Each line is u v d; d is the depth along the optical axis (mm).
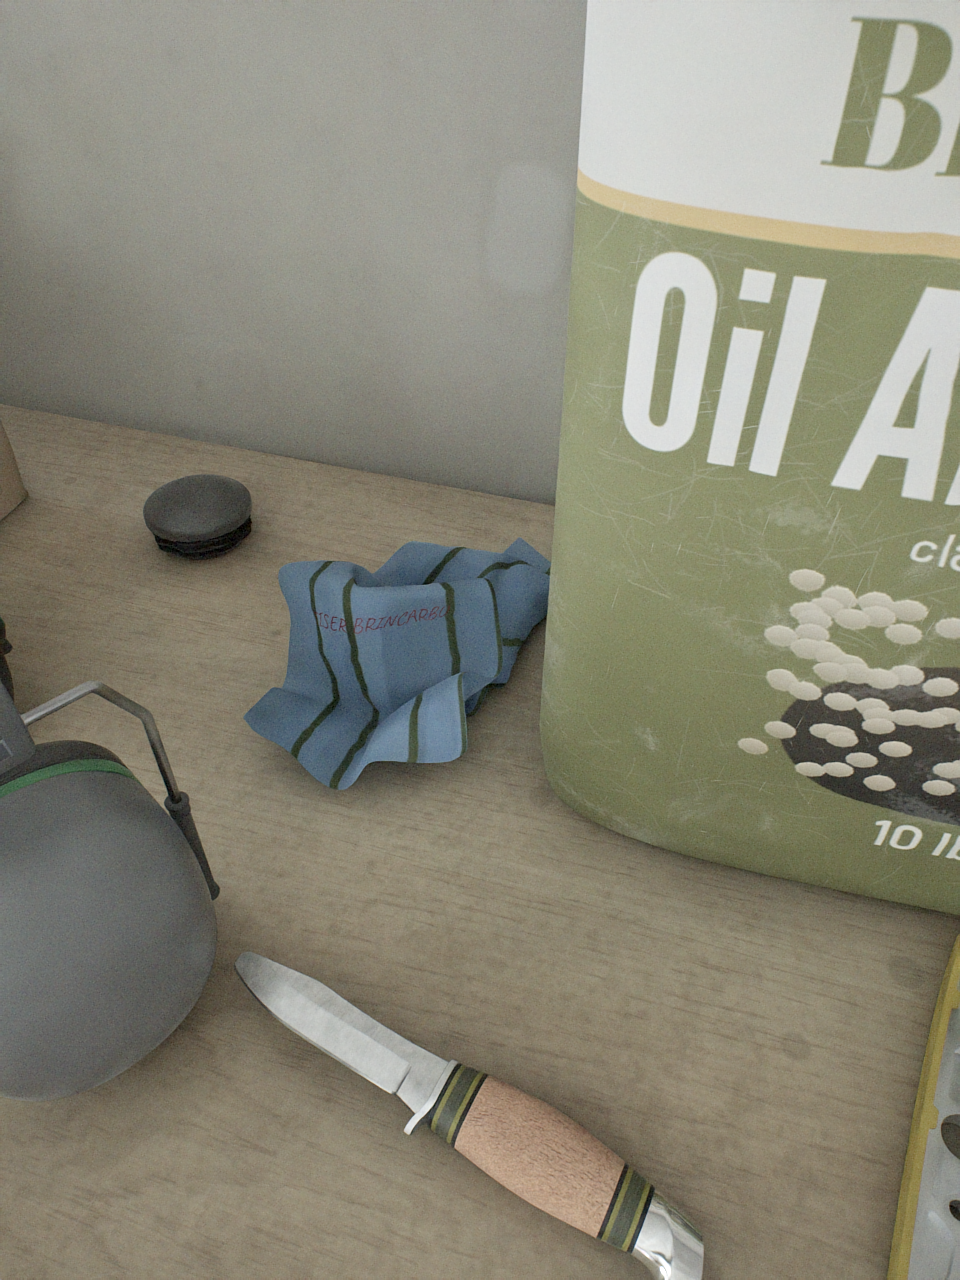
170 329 594
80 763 276
